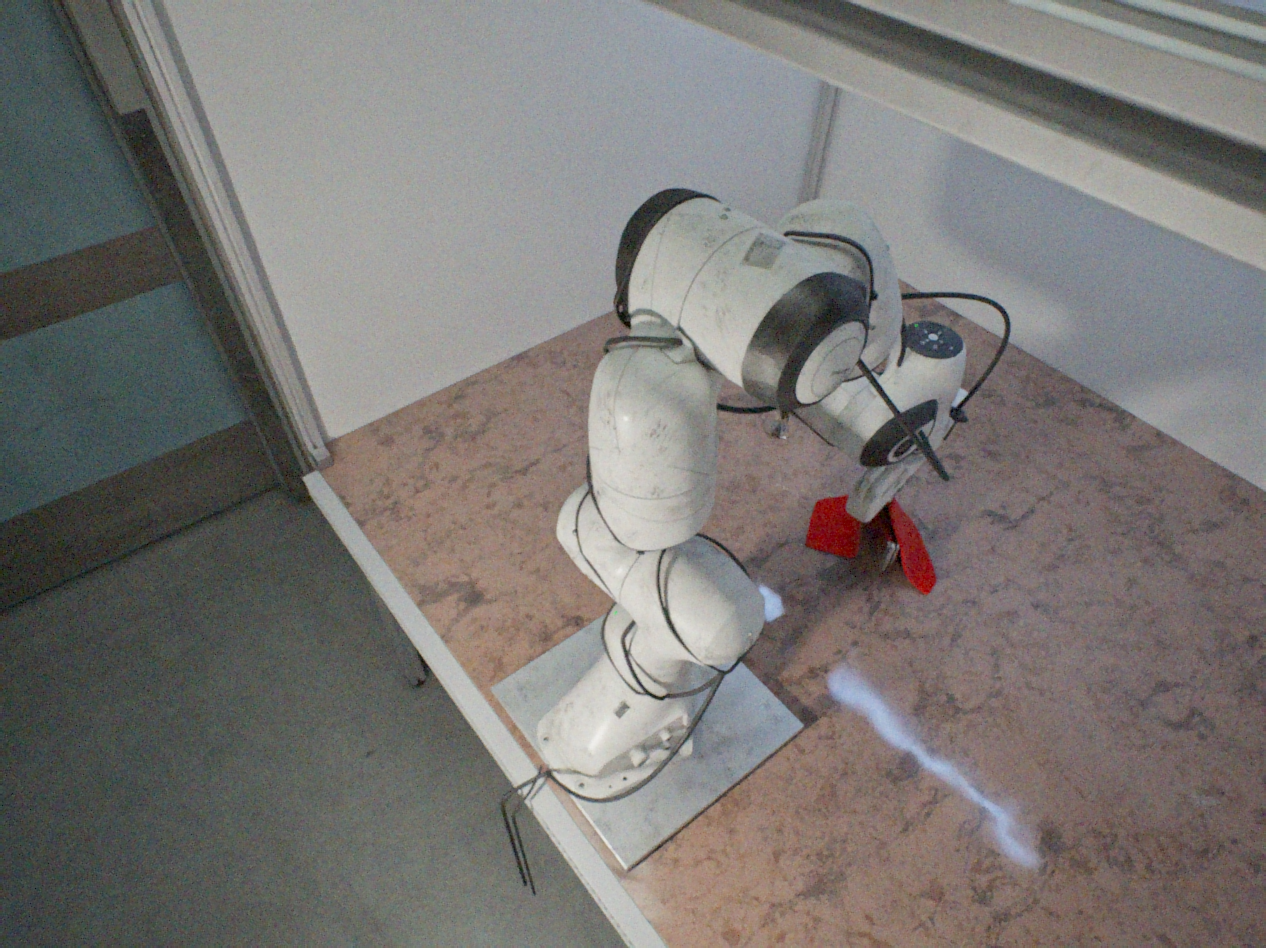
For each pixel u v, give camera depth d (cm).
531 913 173.7
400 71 110.3
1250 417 132.5
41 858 181.3
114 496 222.2
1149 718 109.3
